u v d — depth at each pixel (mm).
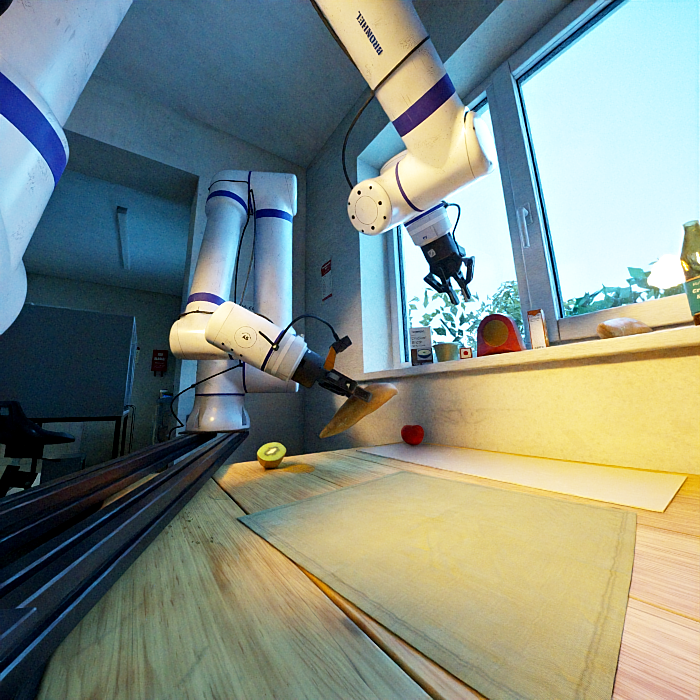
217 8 1111
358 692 130
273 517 338
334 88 1440
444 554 250
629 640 151
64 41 240
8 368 1834
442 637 160
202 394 925
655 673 130
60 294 3485
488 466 557
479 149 427
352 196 547
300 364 603
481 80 1083
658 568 214
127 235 2592
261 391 992
